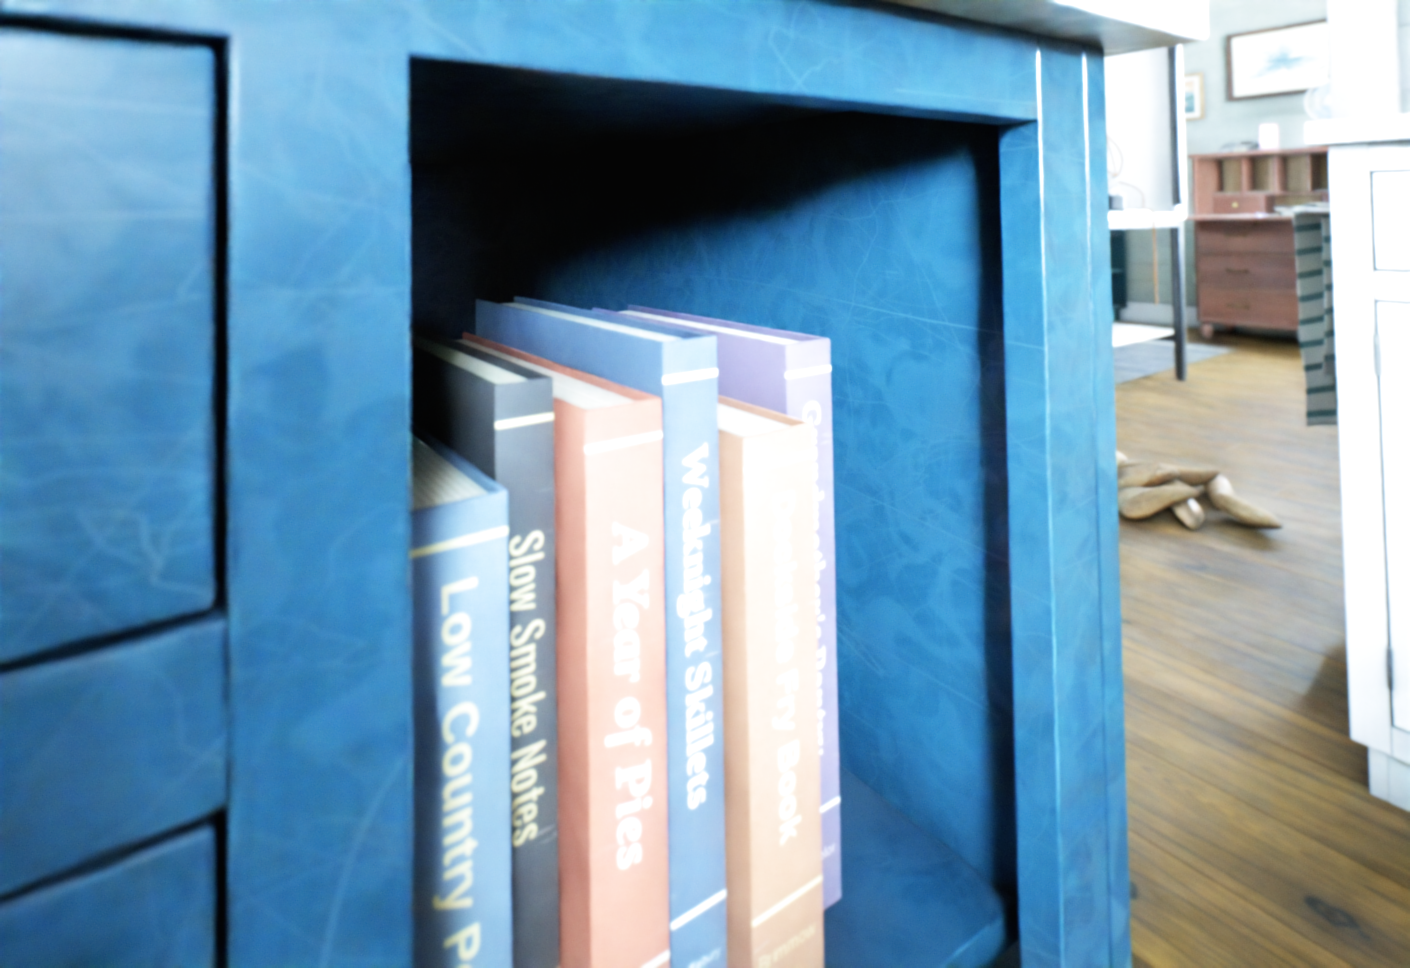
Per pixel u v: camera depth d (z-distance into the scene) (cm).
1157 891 88.1
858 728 42.2
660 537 28.2
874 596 41.3
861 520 42.1
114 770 14.2
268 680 15.6
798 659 31.0
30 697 13.5
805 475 31.5
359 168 16.9
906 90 27.2
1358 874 90.0
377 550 16.8
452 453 28.3
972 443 36.5
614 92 35.4
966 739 36.7
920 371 39.0
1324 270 111.4
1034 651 32.0
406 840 17.0
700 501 29.8
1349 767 107.2
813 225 45.2
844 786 41.6
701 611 29.7
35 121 13.8
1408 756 94.5
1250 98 476.6
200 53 15.3
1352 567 98.9
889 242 40.6
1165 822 98.0
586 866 26.4
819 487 34.8
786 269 47.0
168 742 14.6
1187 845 94.4
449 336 81.0
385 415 17.0
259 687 15.5
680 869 28.8
